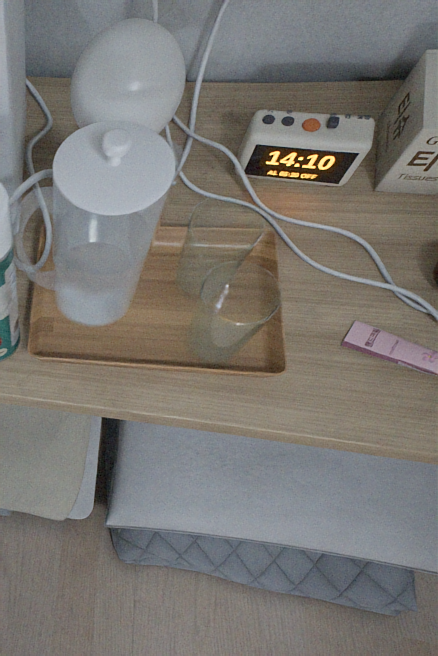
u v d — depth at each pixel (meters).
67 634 1.182
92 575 1.225
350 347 0.650
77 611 1.198
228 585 1.204
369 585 1.099
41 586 1.222
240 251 0.712
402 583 1.081
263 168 0.736
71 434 1.145
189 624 1.179
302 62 0.814
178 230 0.709
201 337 0.666
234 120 0.805
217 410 0.631
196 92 0.805
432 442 0.605
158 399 0.640
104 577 1.222
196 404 0.635
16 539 1.265
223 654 1.155
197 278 0.700
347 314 0.670
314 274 0.695
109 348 0.668
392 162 0.708
